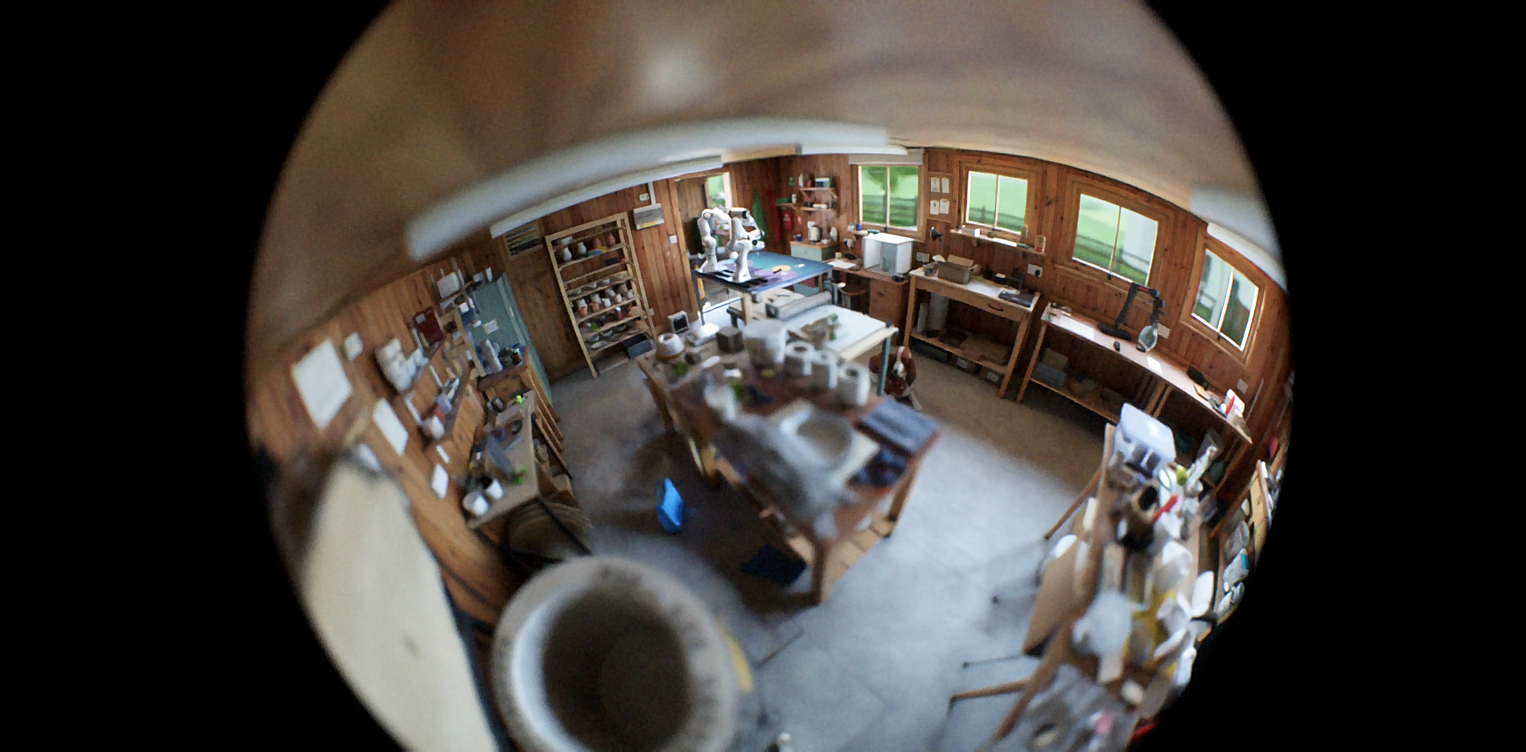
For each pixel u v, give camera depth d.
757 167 4.103
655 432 2.592
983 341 2.722
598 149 0.606
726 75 0.373
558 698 0.516
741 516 1.872
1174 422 1.239
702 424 1.393
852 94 0.564
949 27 0.175
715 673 0.554
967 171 2.374
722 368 1.768
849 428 1.209
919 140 1.791
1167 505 0.495
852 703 0.877
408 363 0.834
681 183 5.690
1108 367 1.858
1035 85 0.263
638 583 0.770
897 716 0.772
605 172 0.650
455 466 1.129
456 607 0.512
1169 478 0.642
